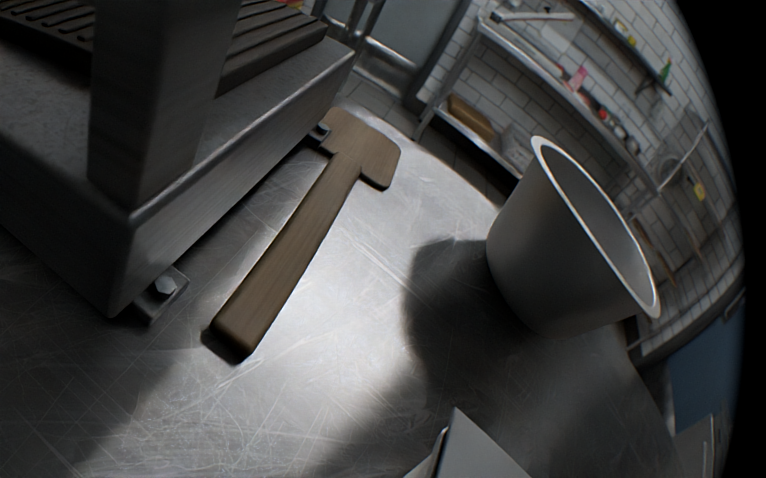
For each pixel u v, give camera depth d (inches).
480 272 10.68
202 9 3.58
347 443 7.72
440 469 5.39
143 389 8.37
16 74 8.15
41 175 6.81
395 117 84.36
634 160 32.38
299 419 8.04
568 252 6.65
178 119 4.95
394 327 9.35
